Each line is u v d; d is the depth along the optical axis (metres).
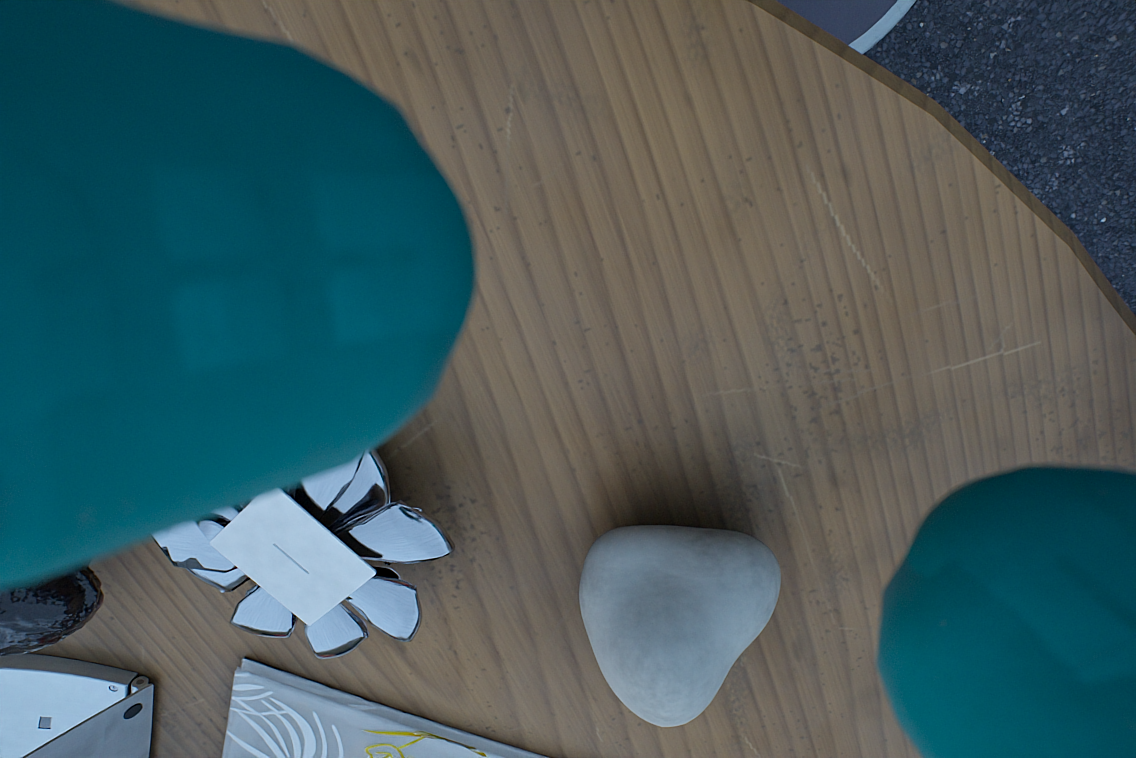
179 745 0.277
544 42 0.162
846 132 0.164
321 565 0.191
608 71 0.163
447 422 0.205
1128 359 0.180
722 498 0.208
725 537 0.183
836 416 0.194
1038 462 0.195
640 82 0.164
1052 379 0.184
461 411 0.203
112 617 0.250
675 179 0.172
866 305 0.181
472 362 0.196
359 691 0.254
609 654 0.174
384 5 0.161
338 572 0.191
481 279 0.186
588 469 0.207
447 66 0.165
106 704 0.260
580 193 0.175
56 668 0.256
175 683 0.262
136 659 0.258
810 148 0.166
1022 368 0.184
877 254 0.175
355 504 0.196
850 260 0.176
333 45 0.165
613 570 0.180
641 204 0.175
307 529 0.186
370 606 0.200
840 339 0.185
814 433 0.197
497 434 0.205
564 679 0.243
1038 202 0.169
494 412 0.202
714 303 0.184
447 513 0.218
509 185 0.176
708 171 0.170
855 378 0.189
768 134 0.166
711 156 0.169
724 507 0.209
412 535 0.189
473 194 0.177
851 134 0.164
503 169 0.174
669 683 0.162
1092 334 0.178
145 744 0.271
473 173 0.175
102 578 0.243
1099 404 0.186
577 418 0.201
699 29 0.158
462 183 0.176
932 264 0.175
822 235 0.174
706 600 0.170
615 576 0.179
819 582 0.217
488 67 0.165
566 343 0.192
